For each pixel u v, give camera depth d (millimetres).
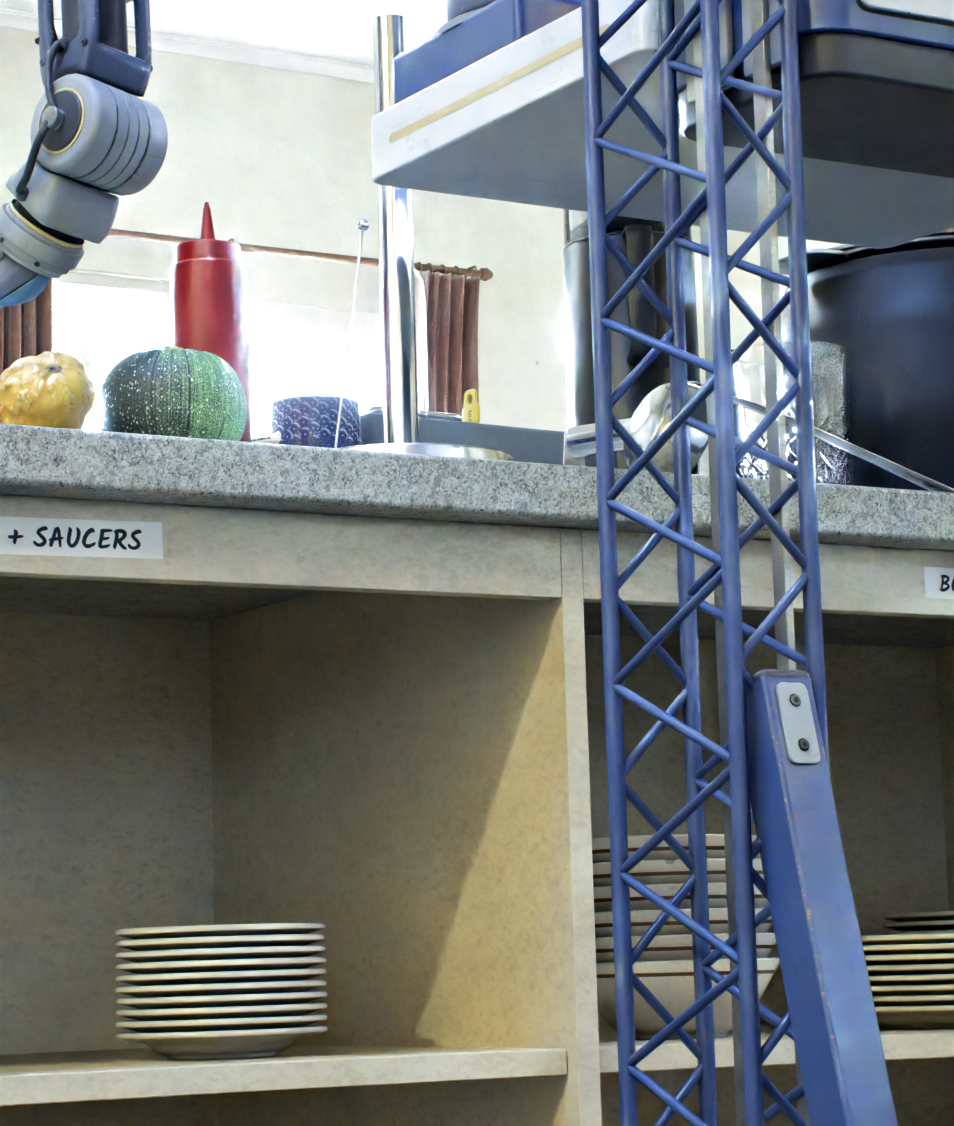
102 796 2506
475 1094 2161
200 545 1950
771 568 2188
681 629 1666
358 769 2335
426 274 8572
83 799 2496
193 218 8428
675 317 1688
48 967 2461
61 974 2466
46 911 2467
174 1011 2022
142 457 1893
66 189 2090
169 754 2542
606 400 1653
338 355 8666
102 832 2501
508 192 2057
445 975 2205
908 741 2956
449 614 2224
